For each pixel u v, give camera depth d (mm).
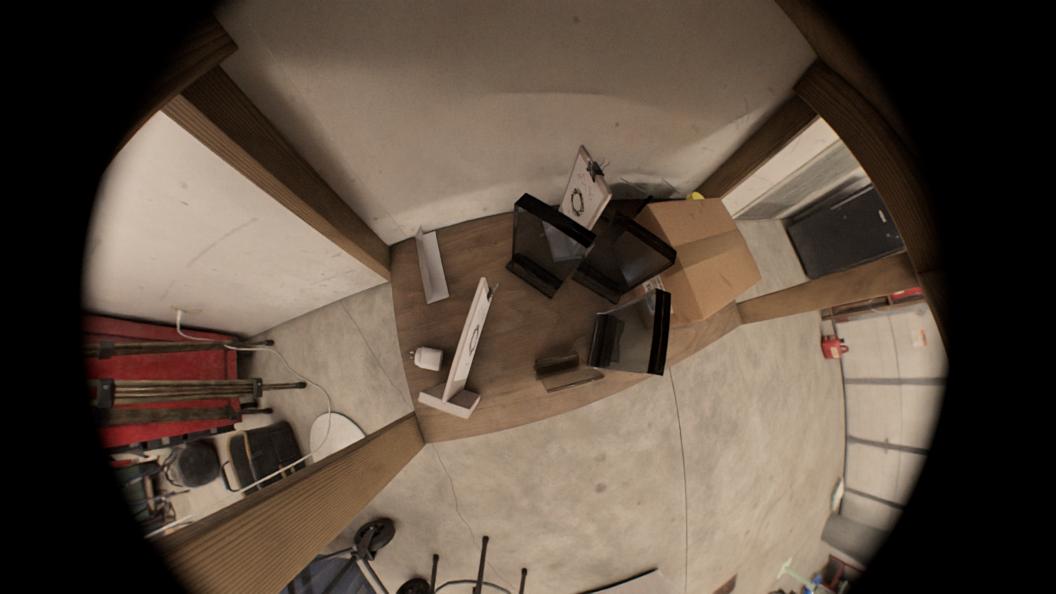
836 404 678
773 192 619
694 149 389
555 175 477
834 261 638
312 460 583
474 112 264
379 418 660
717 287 343
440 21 110
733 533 515
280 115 125
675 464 645
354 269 600
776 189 561
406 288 523
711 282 345
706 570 460
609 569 517
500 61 182
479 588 337
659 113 287
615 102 270
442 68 174
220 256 240
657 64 180
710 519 558
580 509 606
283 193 178
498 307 521
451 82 199
